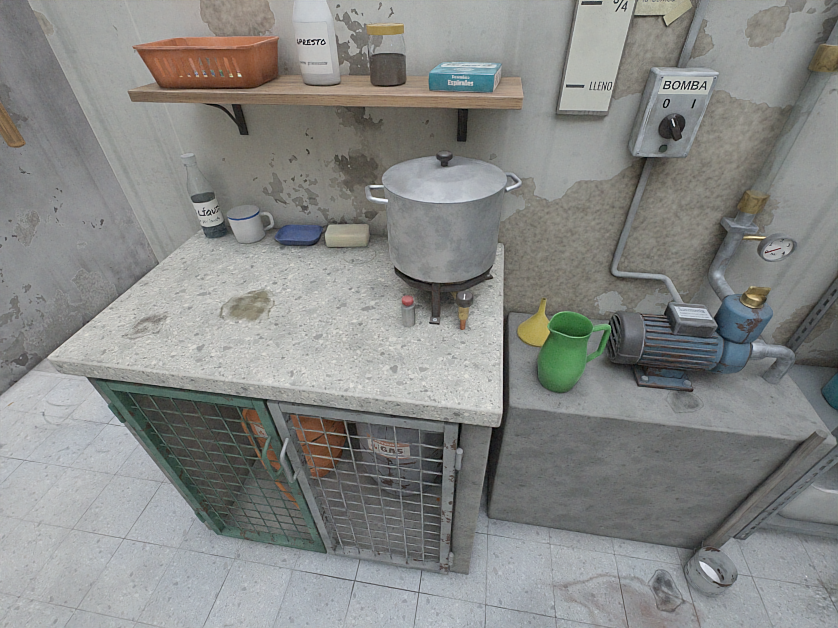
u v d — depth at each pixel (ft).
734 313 2.955
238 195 3.837
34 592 4.084
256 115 3.334
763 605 3.888
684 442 3.203
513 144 3.157
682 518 3.902
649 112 2.697
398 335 2.750
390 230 2.671
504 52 2.790
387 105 2.538
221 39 2.944
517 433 3.475
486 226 2.502
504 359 4.099
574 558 4.232
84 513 4.687
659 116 2.702
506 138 3.138
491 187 2.411
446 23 2.739
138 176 3.881
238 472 4.667
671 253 3.512
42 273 6.497
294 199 3.768
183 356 2.633
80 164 6.946
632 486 3.698
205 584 4.111
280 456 2.752
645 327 3.195
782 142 2.862
